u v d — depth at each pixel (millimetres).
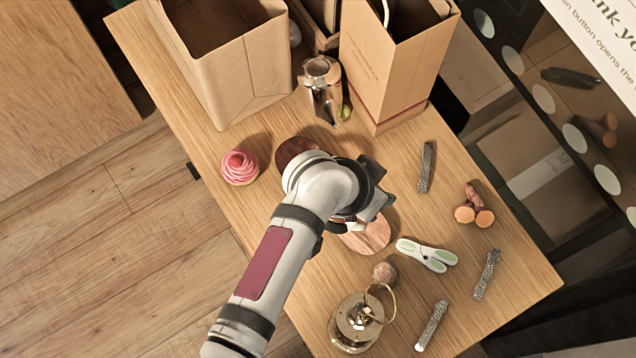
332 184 734
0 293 2030
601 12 850
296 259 706
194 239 2074
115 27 1307
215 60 1014
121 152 2147
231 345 661
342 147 1244
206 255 2061
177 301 2025
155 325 2006
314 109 1222
